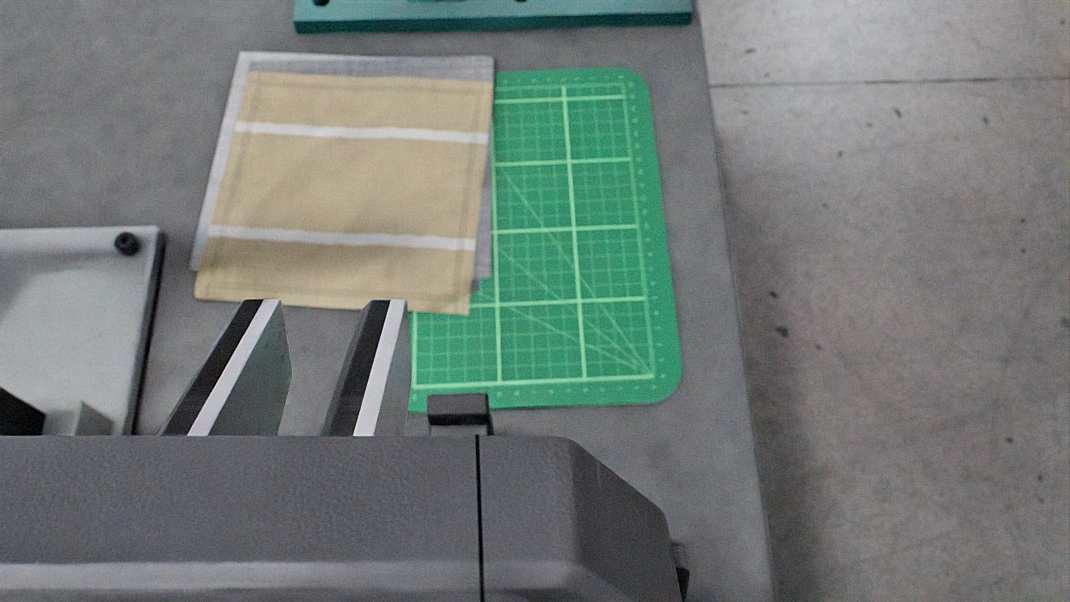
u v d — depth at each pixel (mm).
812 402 1413
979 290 1493
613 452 518
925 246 1528
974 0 1757
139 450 120
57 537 107
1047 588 1293
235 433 154
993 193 1572
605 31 648
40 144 609
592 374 534
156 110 621
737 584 487
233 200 585
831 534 1327
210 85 630
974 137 1622
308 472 117
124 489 114
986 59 1696
